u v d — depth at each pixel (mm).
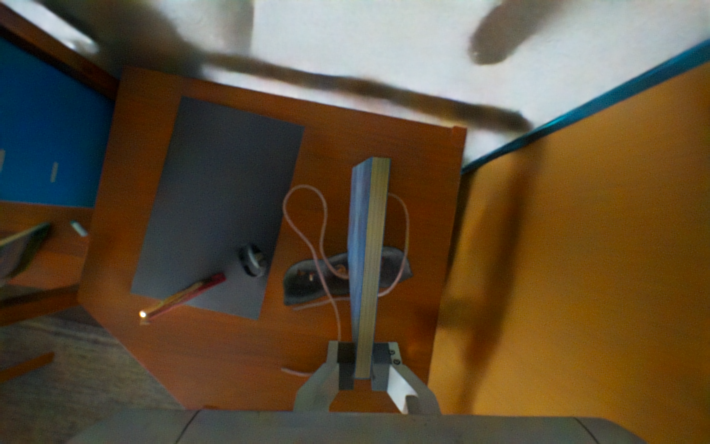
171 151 523
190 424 84
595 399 348
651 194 359
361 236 141
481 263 712
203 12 436
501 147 765
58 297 486
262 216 530
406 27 398
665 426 278
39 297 466
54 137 473
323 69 539
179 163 523
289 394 527
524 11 340
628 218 378
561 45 383
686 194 321
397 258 525
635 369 317
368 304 127
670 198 336
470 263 768
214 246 523
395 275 524
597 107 497
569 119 553
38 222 592
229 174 528
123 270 514
